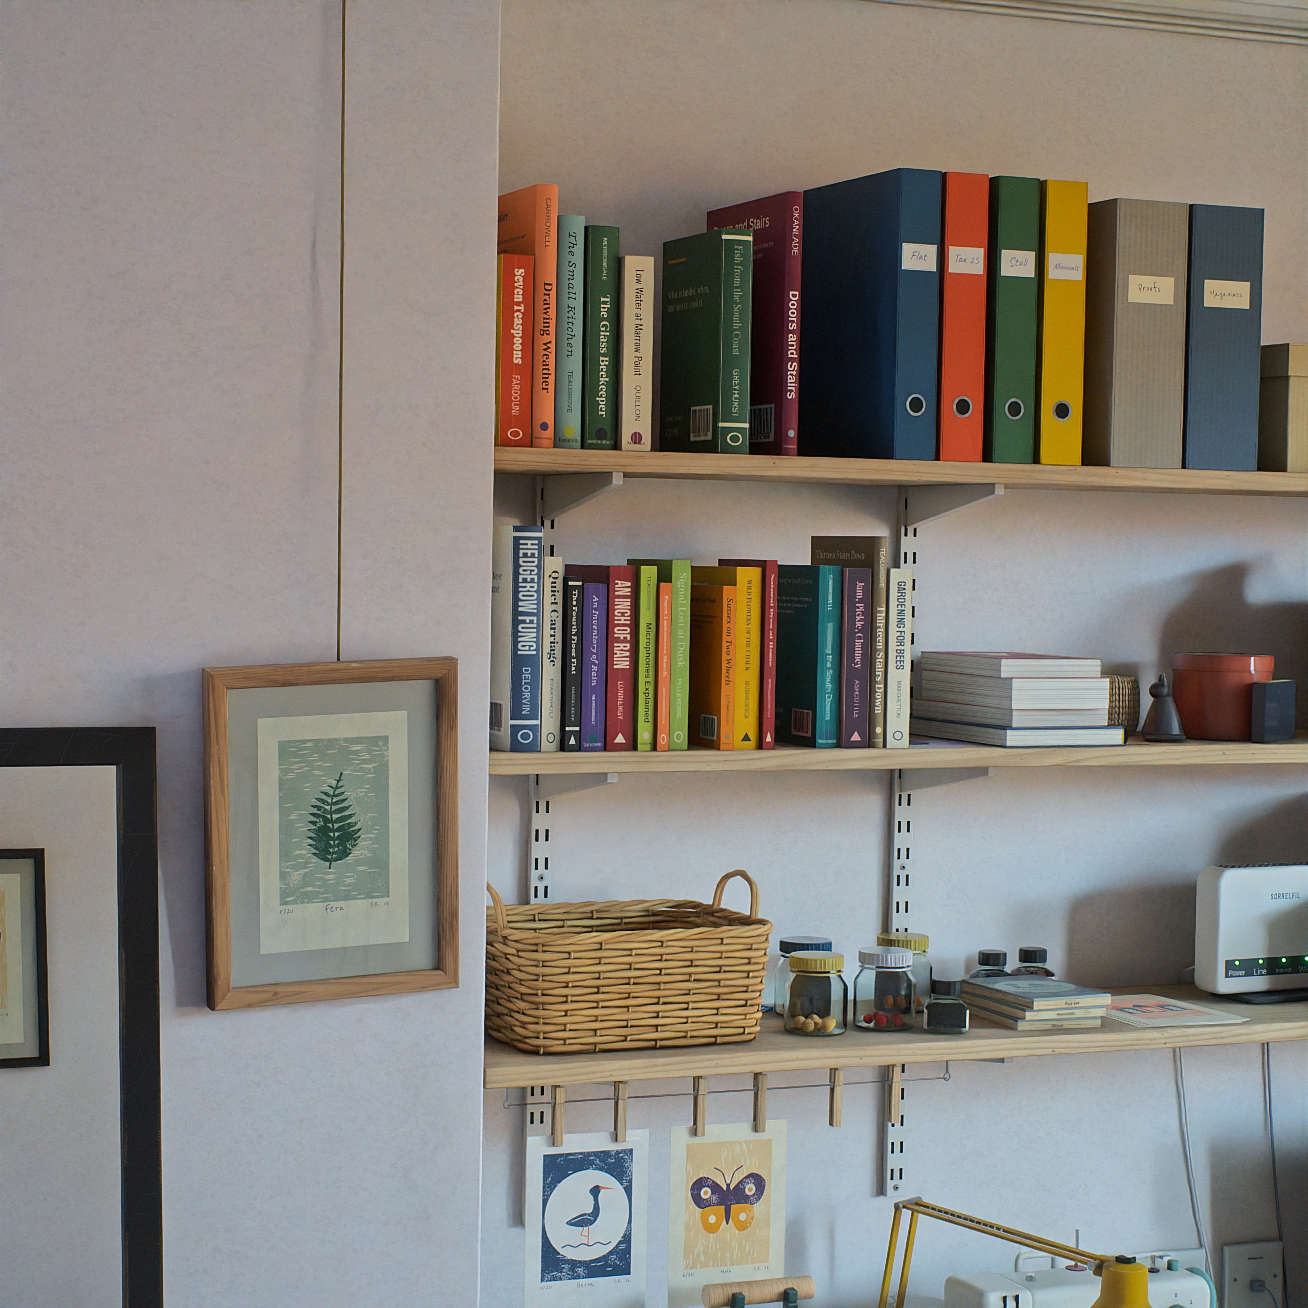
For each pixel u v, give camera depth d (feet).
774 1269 9.848
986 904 11.183
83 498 8.705
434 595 9.162
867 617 10.053
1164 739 10.667
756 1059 9.723
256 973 8.928
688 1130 9.694
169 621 8.826
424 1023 9.211
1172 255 10.437
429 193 9.098
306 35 8.918
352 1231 9.146
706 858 10.699
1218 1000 11.067
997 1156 11.251
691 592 10.065
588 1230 9.566
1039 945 11.286
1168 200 11.372
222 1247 8.979
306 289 8.952
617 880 10.560
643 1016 9.680
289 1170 9.054
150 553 8.793
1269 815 11.690
